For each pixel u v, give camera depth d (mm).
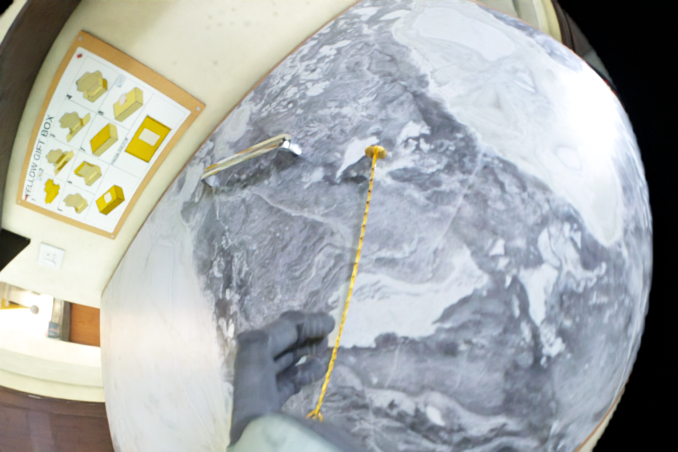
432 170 206
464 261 171
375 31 304
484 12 179
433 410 150
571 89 103
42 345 1084
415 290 191
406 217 213
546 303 118
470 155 184
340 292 234
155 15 303
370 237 230
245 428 61
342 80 315
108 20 265
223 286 342
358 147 267
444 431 138
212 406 292
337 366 213
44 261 594
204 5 324
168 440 333
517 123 155
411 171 220
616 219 73
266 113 407
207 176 406
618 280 66
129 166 524
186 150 569
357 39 324
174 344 384
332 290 240
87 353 1341
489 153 172
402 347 184
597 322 78
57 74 284
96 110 389
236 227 360
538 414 92
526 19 422
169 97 444
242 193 376
